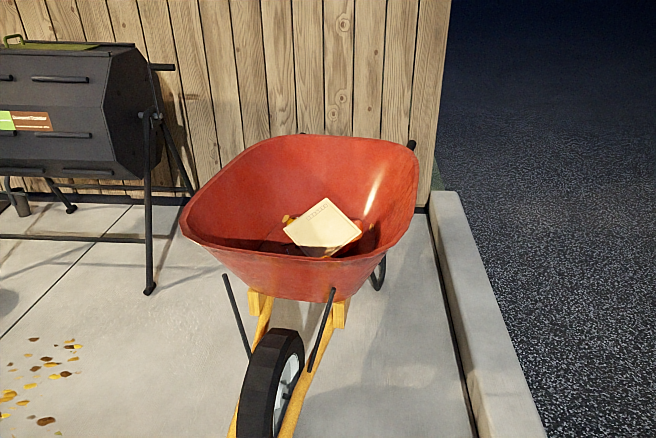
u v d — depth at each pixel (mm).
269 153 1822
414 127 2383
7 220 2516
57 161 1813
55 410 1469
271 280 1274
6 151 1793
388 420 1423
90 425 1420
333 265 1131
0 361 1649
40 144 1767
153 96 1886
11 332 1773
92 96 1691
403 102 2325
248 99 2376
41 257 2207
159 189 2385
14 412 1467
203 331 1763
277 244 1652
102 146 1752
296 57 2257
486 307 1694
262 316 1453
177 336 1742
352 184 1837
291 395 1263
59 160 1801
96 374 1590
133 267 2130
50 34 2297
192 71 2329
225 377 1571
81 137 1721
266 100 2372
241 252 1123
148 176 1905
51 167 1881
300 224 1613
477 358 1482
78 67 1727
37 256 2215
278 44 2235
